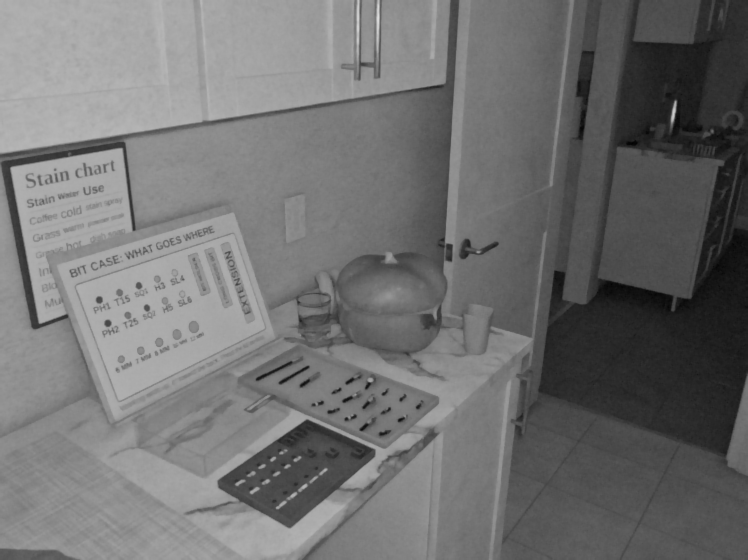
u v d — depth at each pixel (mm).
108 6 858
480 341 1517
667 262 3906
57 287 1203
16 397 1228
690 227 3777
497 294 2456
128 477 1126
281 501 1053
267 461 1144
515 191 2367
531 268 2649
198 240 1438
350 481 1126
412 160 2131
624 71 3660
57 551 961
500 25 2012
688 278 3864
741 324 3832
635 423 2901
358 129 1868
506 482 1776
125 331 1284
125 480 1116
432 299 1457
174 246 1391
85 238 1254
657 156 3757
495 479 1727
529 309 2736
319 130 1736
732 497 2475
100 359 1240
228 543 993
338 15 1200
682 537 2282
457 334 1634
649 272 3983
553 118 2472
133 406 1277
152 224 1383
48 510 1047
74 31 830
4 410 1215
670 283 3931
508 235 2384
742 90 5211
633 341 3613
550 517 2359
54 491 1088
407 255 1540
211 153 1465
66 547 978
